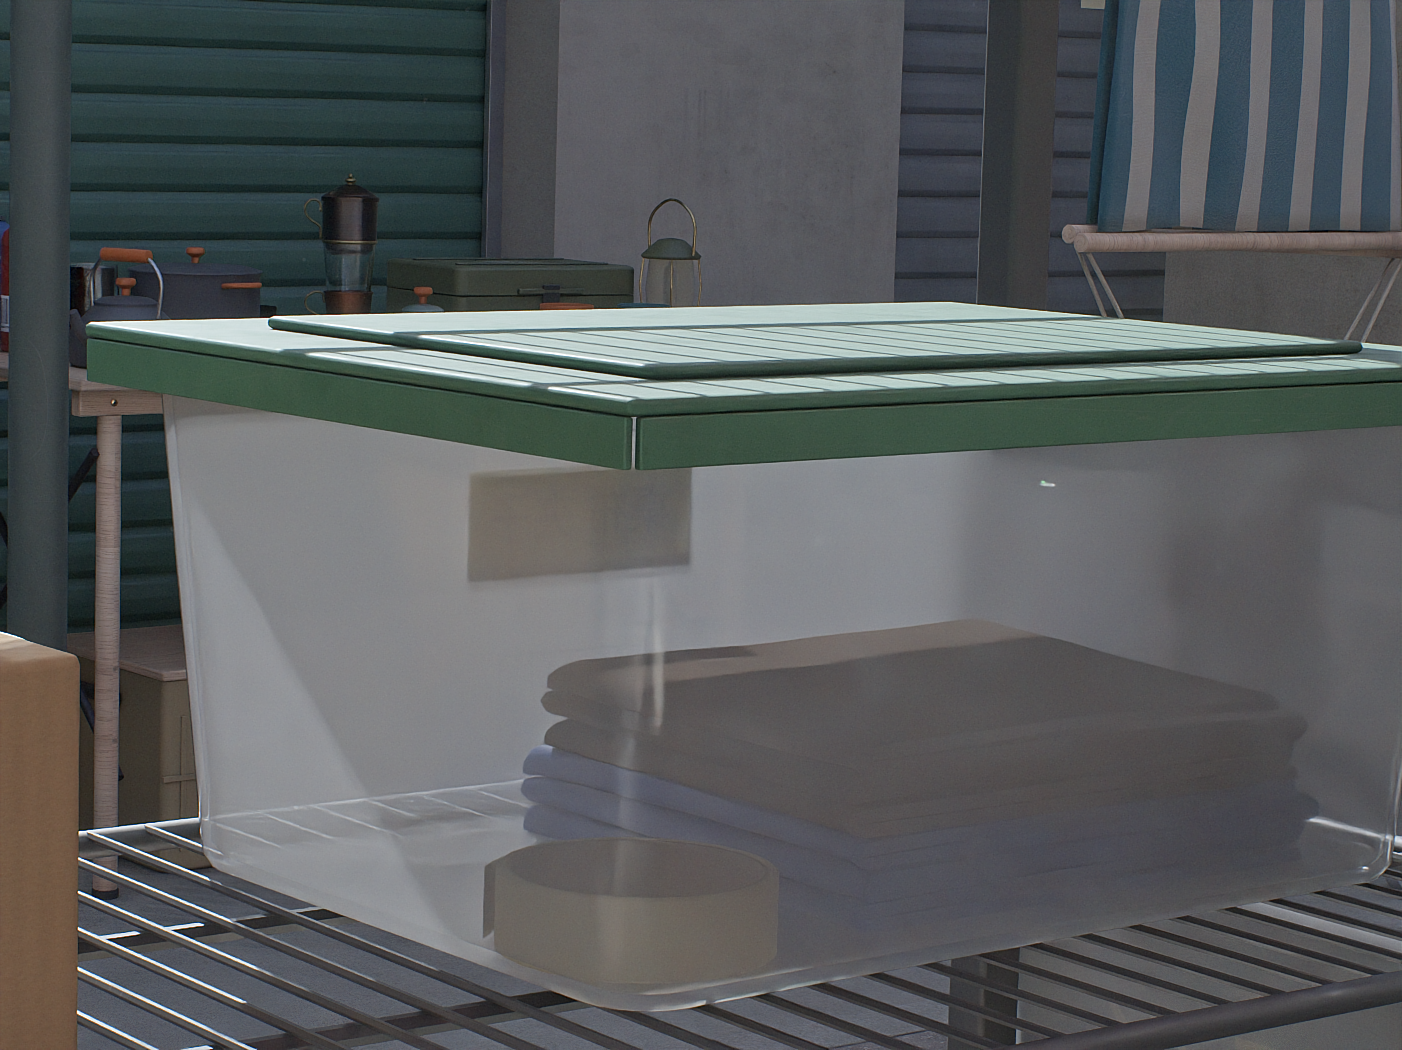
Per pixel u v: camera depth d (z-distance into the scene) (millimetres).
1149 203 4288
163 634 5081
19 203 3391
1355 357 1131
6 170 5322
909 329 1141
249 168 5578
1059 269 6679
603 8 5748
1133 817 1128
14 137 3388
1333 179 4535
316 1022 4076
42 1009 826
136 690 4831
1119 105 4234
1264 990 1022
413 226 5780
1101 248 4220
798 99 6019
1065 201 6677
